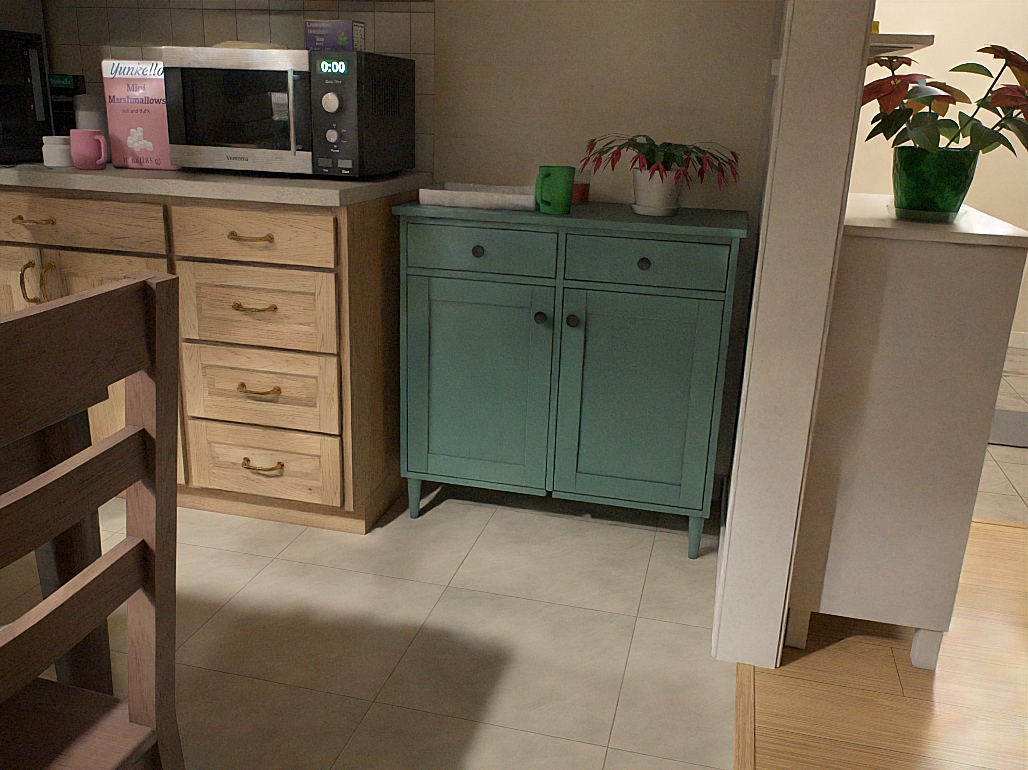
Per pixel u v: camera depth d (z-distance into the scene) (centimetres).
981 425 172.6
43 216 224.2
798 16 152.6
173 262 221.3
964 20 431.9
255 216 210.2
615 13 237.7
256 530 240.0
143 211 217.0
